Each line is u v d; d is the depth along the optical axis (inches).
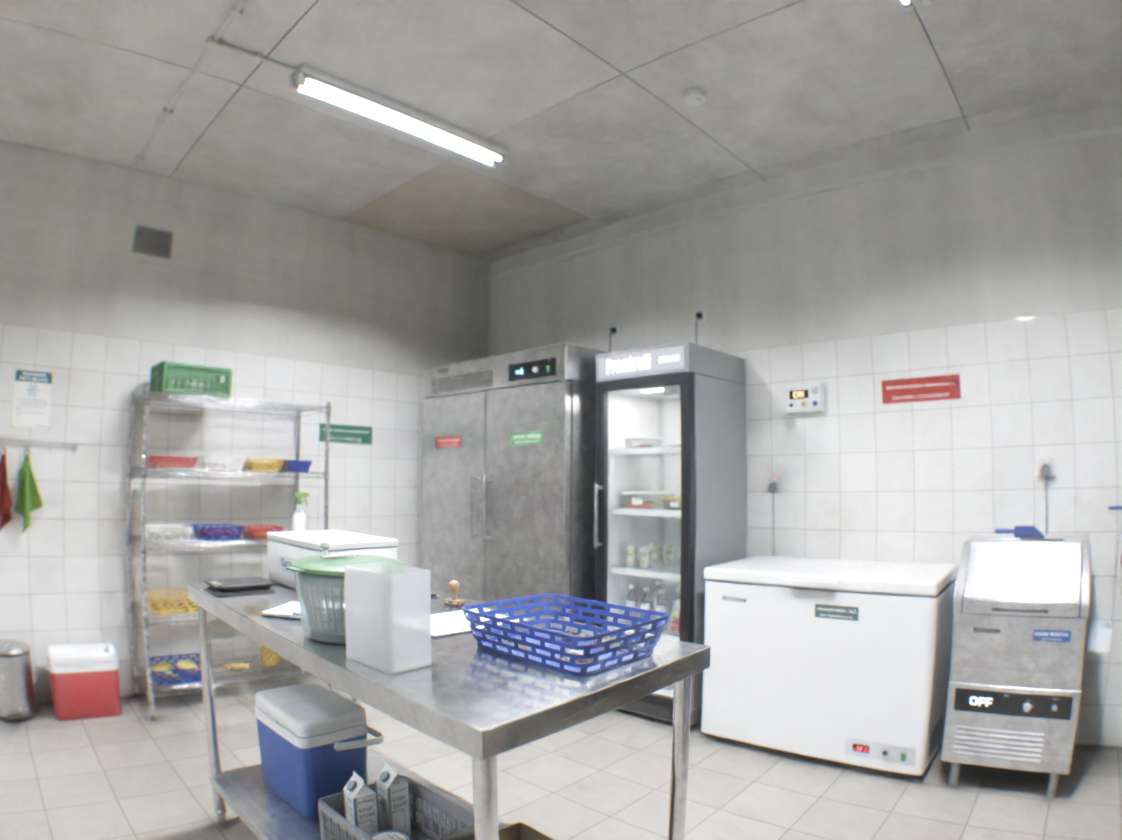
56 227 115.48
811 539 132.51
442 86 108.27
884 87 101.82
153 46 86.65
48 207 113.90
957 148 114.19
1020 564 86.33
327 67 99.82
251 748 104.66
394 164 138.46
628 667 51.60
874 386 125.51
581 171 143.79
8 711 93.34
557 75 105.56
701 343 154.70
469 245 193.16
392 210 164.72
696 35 92.89
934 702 92.64
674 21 89.71
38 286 112.85
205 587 78.39
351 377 171.08
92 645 112.69
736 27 90.06
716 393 134.53
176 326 136.53
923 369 118.66
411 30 91.63
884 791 88.35
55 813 68.32
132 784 82.89
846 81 101.61
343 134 123.57
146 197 130.91
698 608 125.43
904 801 84.01
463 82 107.25
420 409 187.25
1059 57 82.69
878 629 96.98
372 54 97.27
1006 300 107.67
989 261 110.03
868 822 79.58
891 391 122.77
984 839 68.66
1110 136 92.42
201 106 107.13
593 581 142.34
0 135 102.39
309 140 124.91
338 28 89.52
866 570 108.08
